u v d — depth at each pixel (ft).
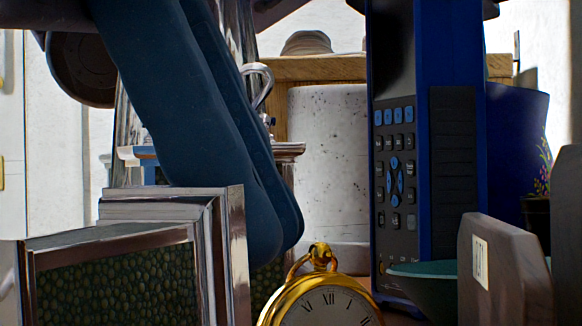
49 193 8.950
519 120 2.952
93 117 8.998
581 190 1.648
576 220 1.692
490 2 3.685
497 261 1.343
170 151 1.422
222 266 1.349
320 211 3.709
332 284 1.523
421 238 2.555
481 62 2.570
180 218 1.350
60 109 8.943
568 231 1.761
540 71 4.459
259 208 1.419
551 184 1.917
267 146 1.543
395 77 2.686
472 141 2.570
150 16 1.414
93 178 9.000
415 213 2.594
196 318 1.338
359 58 4.522
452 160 2.561
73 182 8.928
